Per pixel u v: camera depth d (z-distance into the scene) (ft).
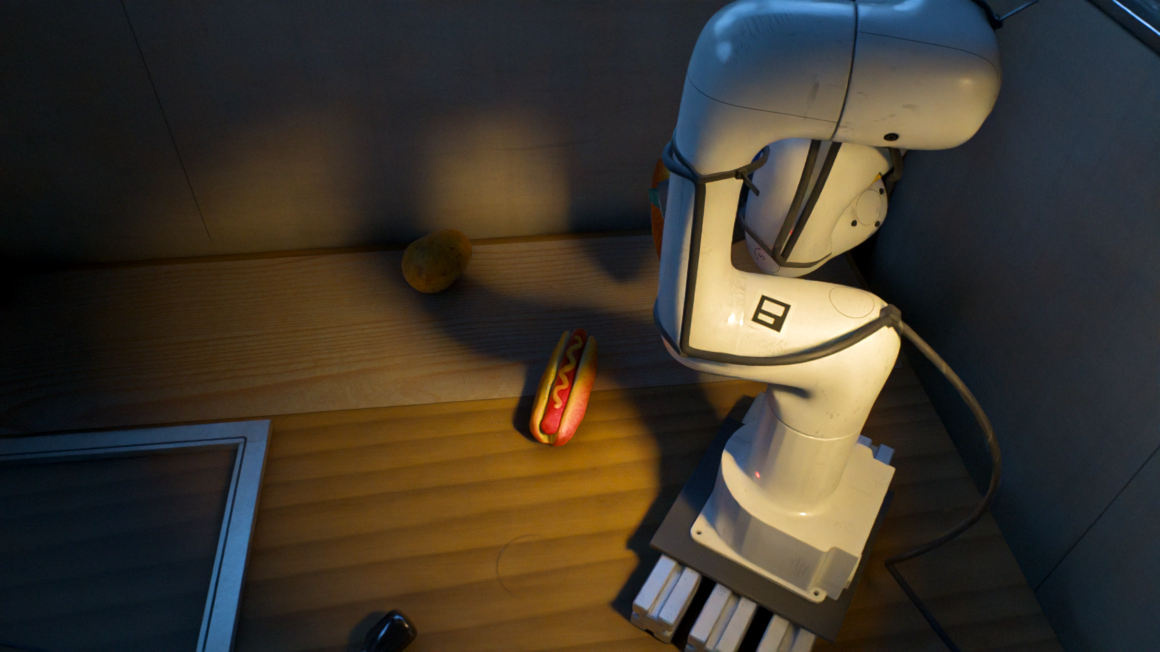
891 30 1.467
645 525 2.717
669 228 1.807
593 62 3.267
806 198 1.996
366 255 3.678
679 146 1.687
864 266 4.158
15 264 3.665
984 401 3.227
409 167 3.523
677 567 2.488
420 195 3.630
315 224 3.682
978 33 1.459
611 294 3.503
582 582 2.572
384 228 3.737
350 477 2.846
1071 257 2.679
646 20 3.165
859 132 1.550
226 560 2.577
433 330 3.347
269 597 2.531
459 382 3.150
